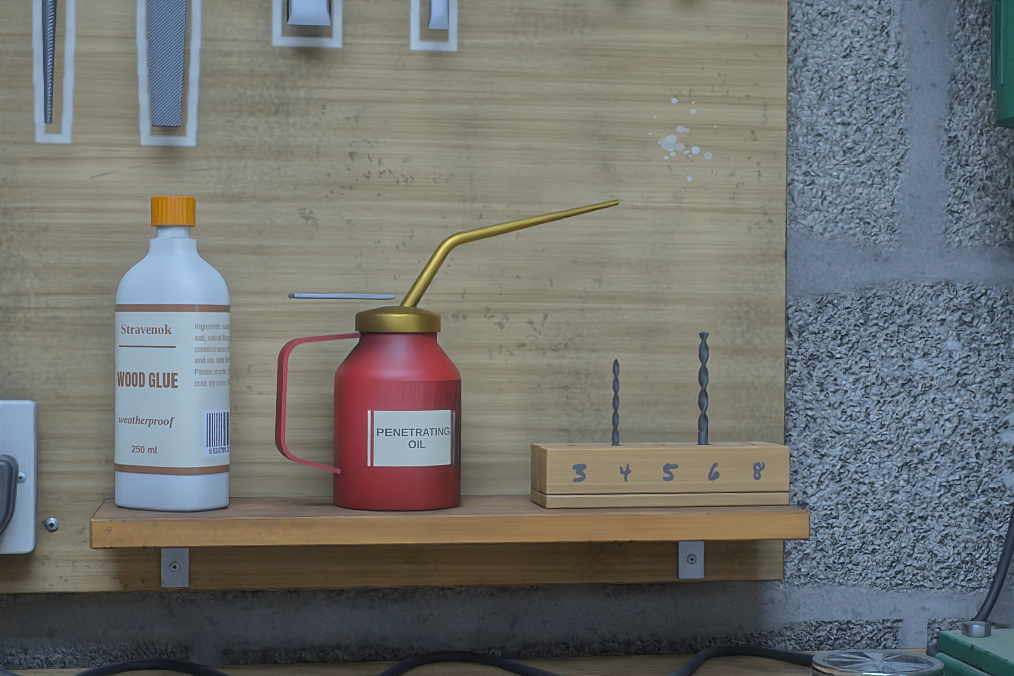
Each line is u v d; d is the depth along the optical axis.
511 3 1.049
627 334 1.062
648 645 1.126
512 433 1.052
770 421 1.077
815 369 1.142
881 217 1.149
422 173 1.042
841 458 1.145
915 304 1.152
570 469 0.971
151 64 0.989
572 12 1.055
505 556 1.052
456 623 1.106
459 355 1.046
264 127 1.027
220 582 1.026
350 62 1.034
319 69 1.032
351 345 1.036
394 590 1.100
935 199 1.152
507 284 1.050
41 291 1.008
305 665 1.059
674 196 1.066
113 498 1.016
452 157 1.044
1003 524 1.163
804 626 1.141
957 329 1.157
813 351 1.142
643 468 0.979
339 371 0.972
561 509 0.969
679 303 1.067
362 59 1.035
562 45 1.054
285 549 1.031
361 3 1.035
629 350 1.062
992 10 1.048
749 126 1.073
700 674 1.039
